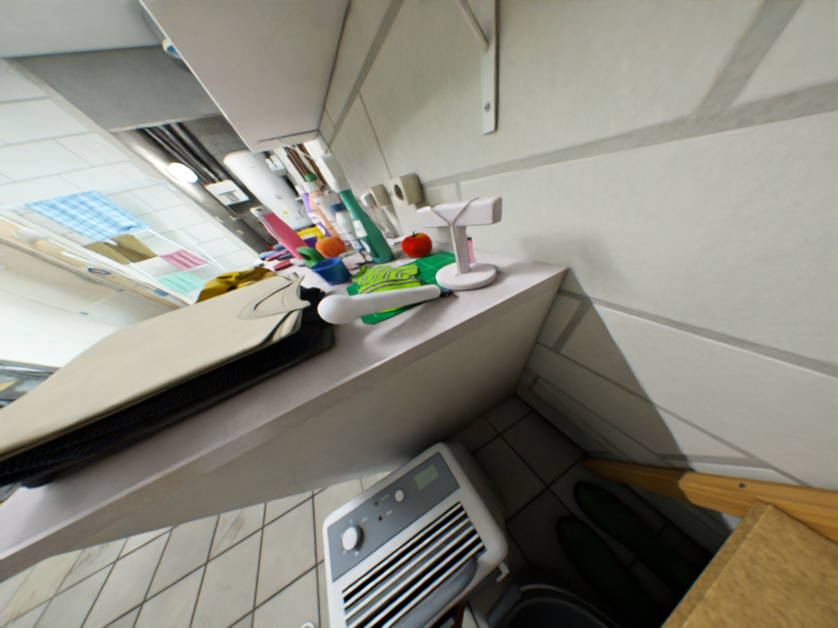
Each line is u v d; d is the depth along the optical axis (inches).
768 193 4.54
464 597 10.96
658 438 12.94
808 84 3.56
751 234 5.07
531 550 20.13
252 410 6.98
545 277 9.43
